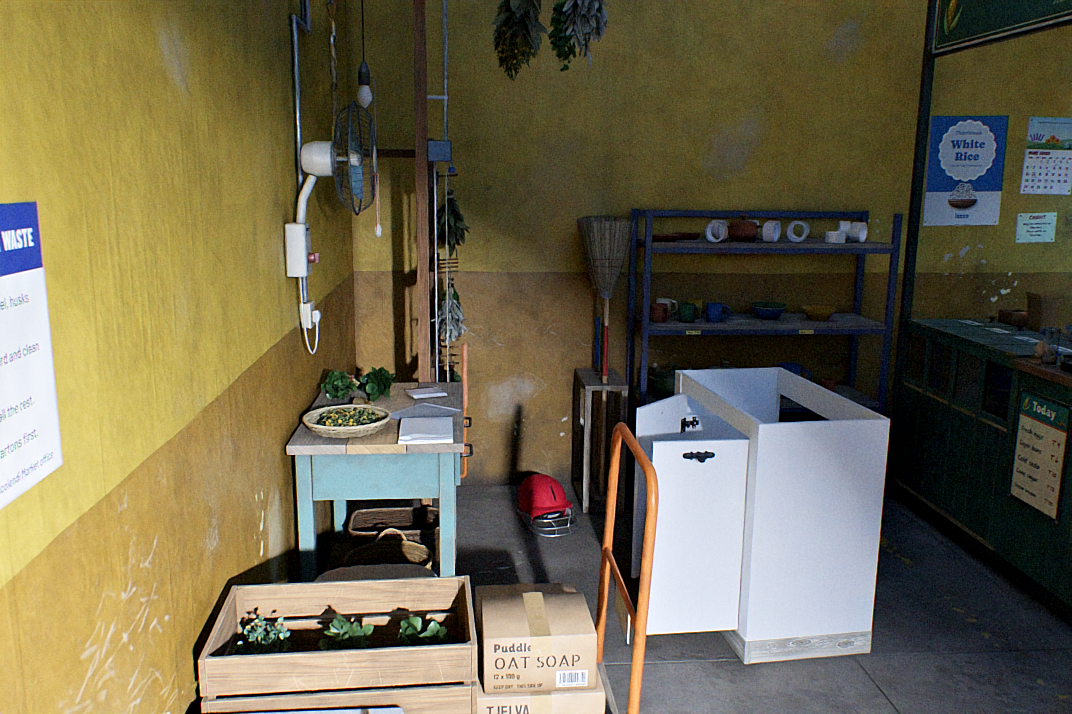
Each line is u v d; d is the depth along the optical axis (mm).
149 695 1498
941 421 4017
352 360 4308
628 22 4238
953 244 4578
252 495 2241
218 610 1923
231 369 2043
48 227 1141
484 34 4197
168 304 1606
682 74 4305
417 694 1667
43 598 1121
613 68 4274
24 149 1079
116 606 1357
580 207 4390
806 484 2872
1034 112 4478
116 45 1370
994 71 4422
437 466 2676
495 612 2157
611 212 4407
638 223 4428
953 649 3063
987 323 4212
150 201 1516
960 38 3789
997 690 2819
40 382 1114
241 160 2148
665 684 2834
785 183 4448
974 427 3759
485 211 4358
